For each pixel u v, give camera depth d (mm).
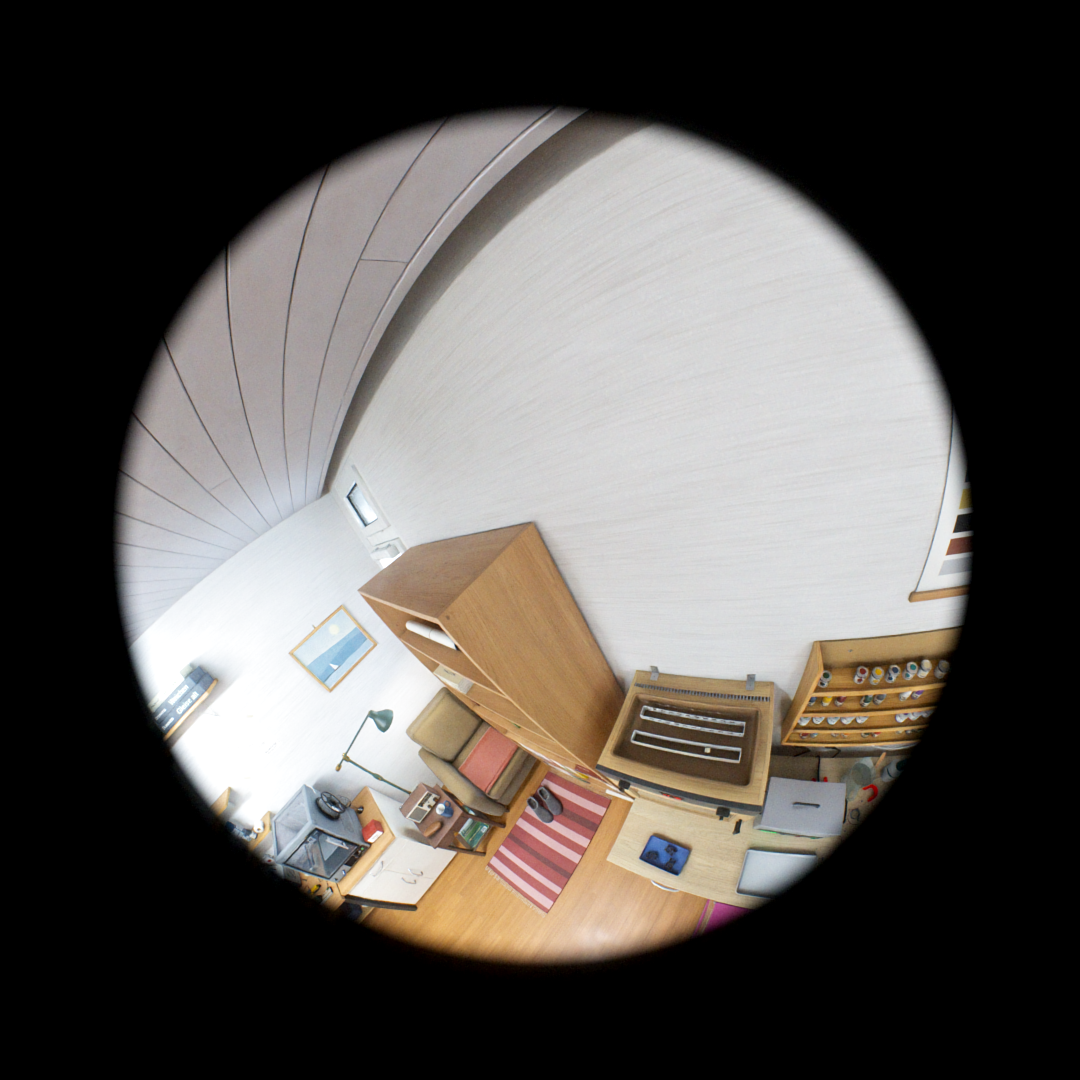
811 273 142
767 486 334
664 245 216
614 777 552
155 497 227
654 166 140
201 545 576
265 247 102
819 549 323
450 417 596
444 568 642
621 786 513
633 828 680
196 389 178
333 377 461
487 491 680
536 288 334
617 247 244
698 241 193
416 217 190
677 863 484
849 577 304
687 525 450
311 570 1418
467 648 460
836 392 206
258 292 147
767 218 127
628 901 668
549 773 1691
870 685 293
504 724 1091
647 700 678
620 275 270
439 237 244
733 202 134
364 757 1394
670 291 255
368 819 1035
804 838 323
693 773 443
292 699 1147
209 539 605
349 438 952
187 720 559
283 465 673
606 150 143
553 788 1561
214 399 227
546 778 1659
